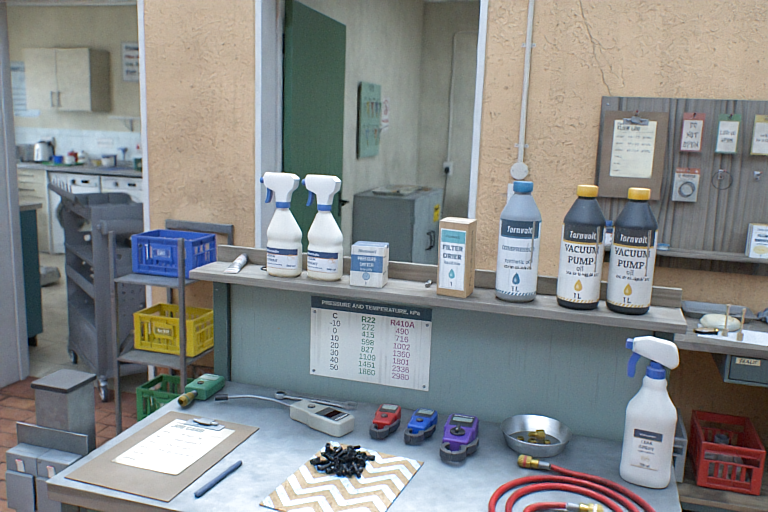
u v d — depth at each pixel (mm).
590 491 1313
